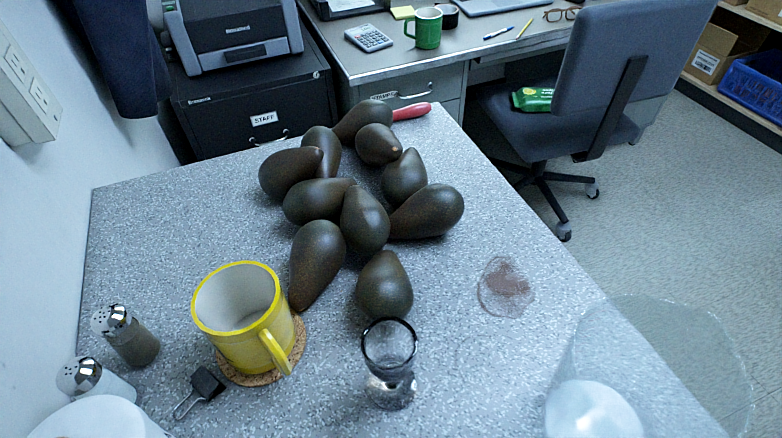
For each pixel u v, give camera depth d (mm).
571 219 1805
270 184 595
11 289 412
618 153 2086
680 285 1574
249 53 1257
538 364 456
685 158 2049
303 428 419
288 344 450
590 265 1644
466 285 525
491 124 2271
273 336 414
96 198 646
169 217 616
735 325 1461
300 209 548
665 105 2349
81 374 374
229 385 449
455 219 543
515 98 1565
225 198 639
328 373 455
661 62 1199
